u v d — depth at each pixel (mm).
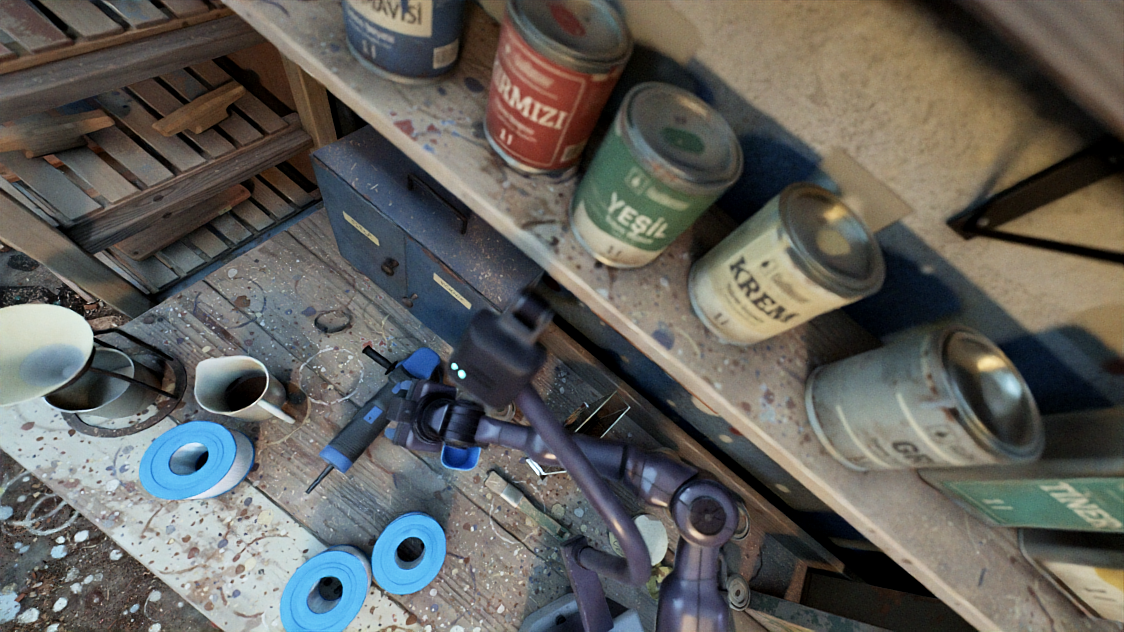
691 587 421
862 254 336
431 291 689
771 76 376
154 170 675
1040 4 127
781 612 754
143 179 664
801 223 322
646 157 284
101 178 643
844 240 332
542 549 751
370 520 679
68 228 610
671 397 874
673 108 327
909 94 331
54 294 1325
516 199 386
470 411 478
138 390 601
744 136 425
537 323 291
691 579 423
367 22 348
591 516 805
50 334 508
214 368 605
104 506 578
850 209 353
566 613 681
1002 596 393
